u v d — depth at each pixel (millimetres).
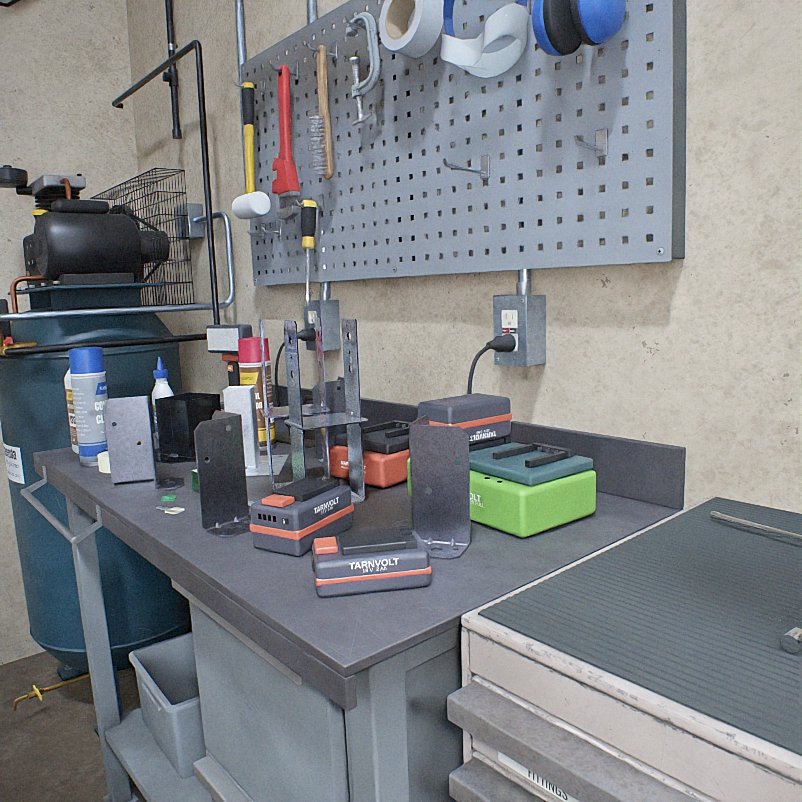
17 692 2126
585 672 518
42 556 1827
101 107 2332
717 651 532
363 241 1412
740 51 845
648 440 1025
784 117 818
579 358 1101
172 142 2176
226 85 1860
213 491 947
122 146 2393
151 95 2260
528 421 1200
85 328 1773
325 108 1390
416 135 1251
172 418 1392
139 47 2292
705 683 488
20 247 2215
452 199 1204
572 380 1117
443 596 721
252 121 1609
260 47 1703
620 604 621
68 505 1505
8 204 2177
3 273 2190
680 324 961
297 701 759
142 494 1140
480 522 930
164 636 1958
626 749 496
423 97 1224
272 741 826
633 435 1043
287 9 1592
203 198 2054
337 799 728
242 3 1731
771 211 846
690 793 458
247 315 1934
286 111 1495
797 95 803
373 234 1384
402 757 690
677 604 615
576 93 985
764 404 886
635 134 924
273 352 1849
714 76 875
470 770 607
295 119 1543
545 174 1046
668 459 966
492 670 596
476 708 572
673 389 983
